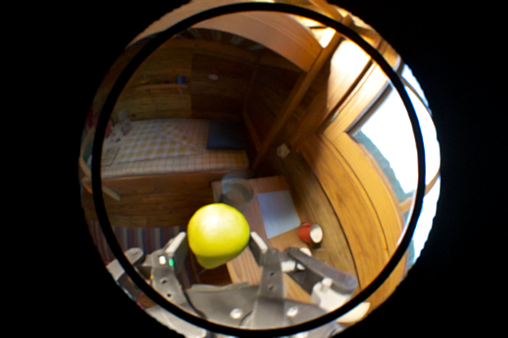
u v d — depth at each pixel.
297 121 0.464
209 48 0.455
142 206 0.569
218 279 0.526
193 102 0.859
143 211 0.553
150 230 0.506
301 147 0.443
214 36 0.322
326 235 0.337
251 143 1.029
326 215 0.349
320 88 0.313
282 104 0.547
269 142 0.640
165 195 0.742
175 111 0.840
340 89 0.231
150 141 0.581
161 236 0.533
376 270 0.102
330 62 0.229
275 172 0.690
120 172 0.347
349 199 0.257
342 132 0.277
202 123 0.979
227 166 0.798
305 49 0.207
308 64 0.264
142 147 0.519
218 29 0.112
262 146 0.717
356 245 0.206
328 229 0.333
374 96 0.147
